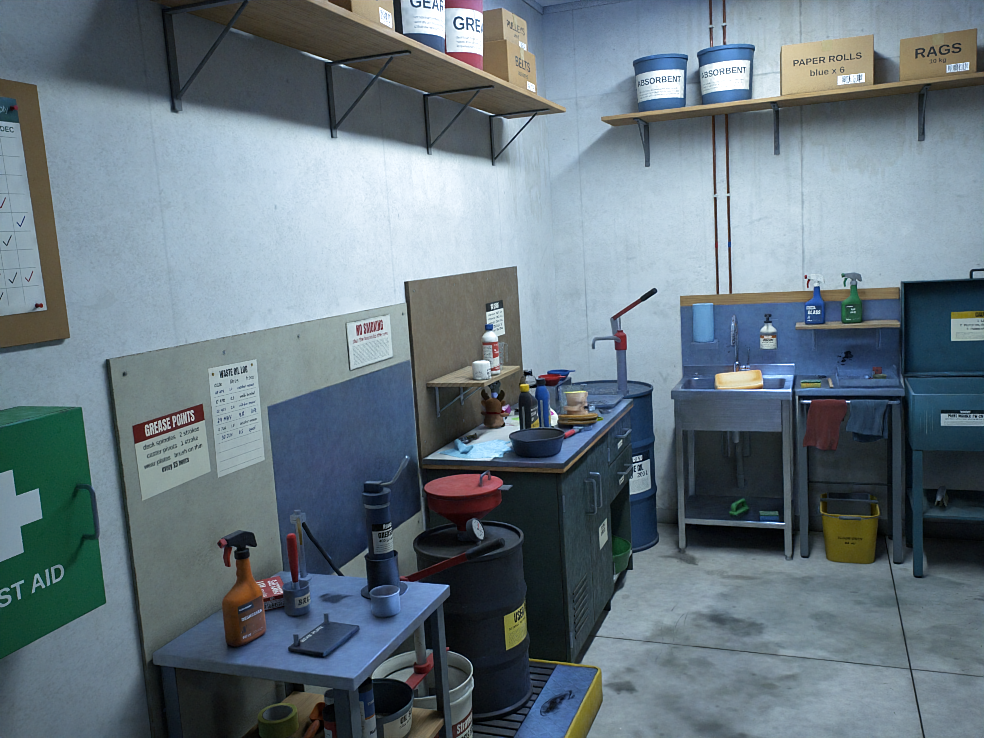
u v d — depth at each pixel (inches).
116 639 79.44
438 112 146.93
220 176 93.68
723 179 193.10
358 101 113.12
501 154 175.48
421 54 112.25
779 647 144.18
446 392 146.79
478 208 163.47
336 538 113.92
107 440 78.62
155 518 83.44
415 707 100.13
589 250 205.81
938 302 181.50
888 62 178.79
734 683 133.69
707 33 189.83
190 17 89.62
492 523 128.64
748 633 149.78
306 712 97.60
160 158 85.29
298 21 92.91
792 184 188.38
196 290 89.89
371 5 99.92
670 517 208.10
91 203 77.24
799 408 177.67
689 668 139.07
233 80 95.97
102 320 78.23
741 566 179.48
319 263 111.78
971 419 160.91
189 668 80.95
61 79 74.43
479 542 116.55
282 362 103.10
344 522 115.84
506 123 178.45
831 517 176.82
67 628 74.38
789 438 177.30
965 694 127.00
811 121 185.29
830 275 188.44
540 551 133.31
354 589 94.43
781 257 191.32
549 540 132.52
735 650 144.18
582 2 197.46
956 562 174.96
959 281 179.74
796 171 187.73
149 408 82.84
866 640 144.84
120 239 80.33
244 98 97.74
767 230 191.50
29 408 68.40
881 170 182.09
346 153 118.43
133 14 82.26
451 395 148.74
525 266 188.84
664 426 205.82
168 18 86.05
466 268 157.67
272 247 102.31
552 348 206.91
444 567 102.36
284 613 89.31
